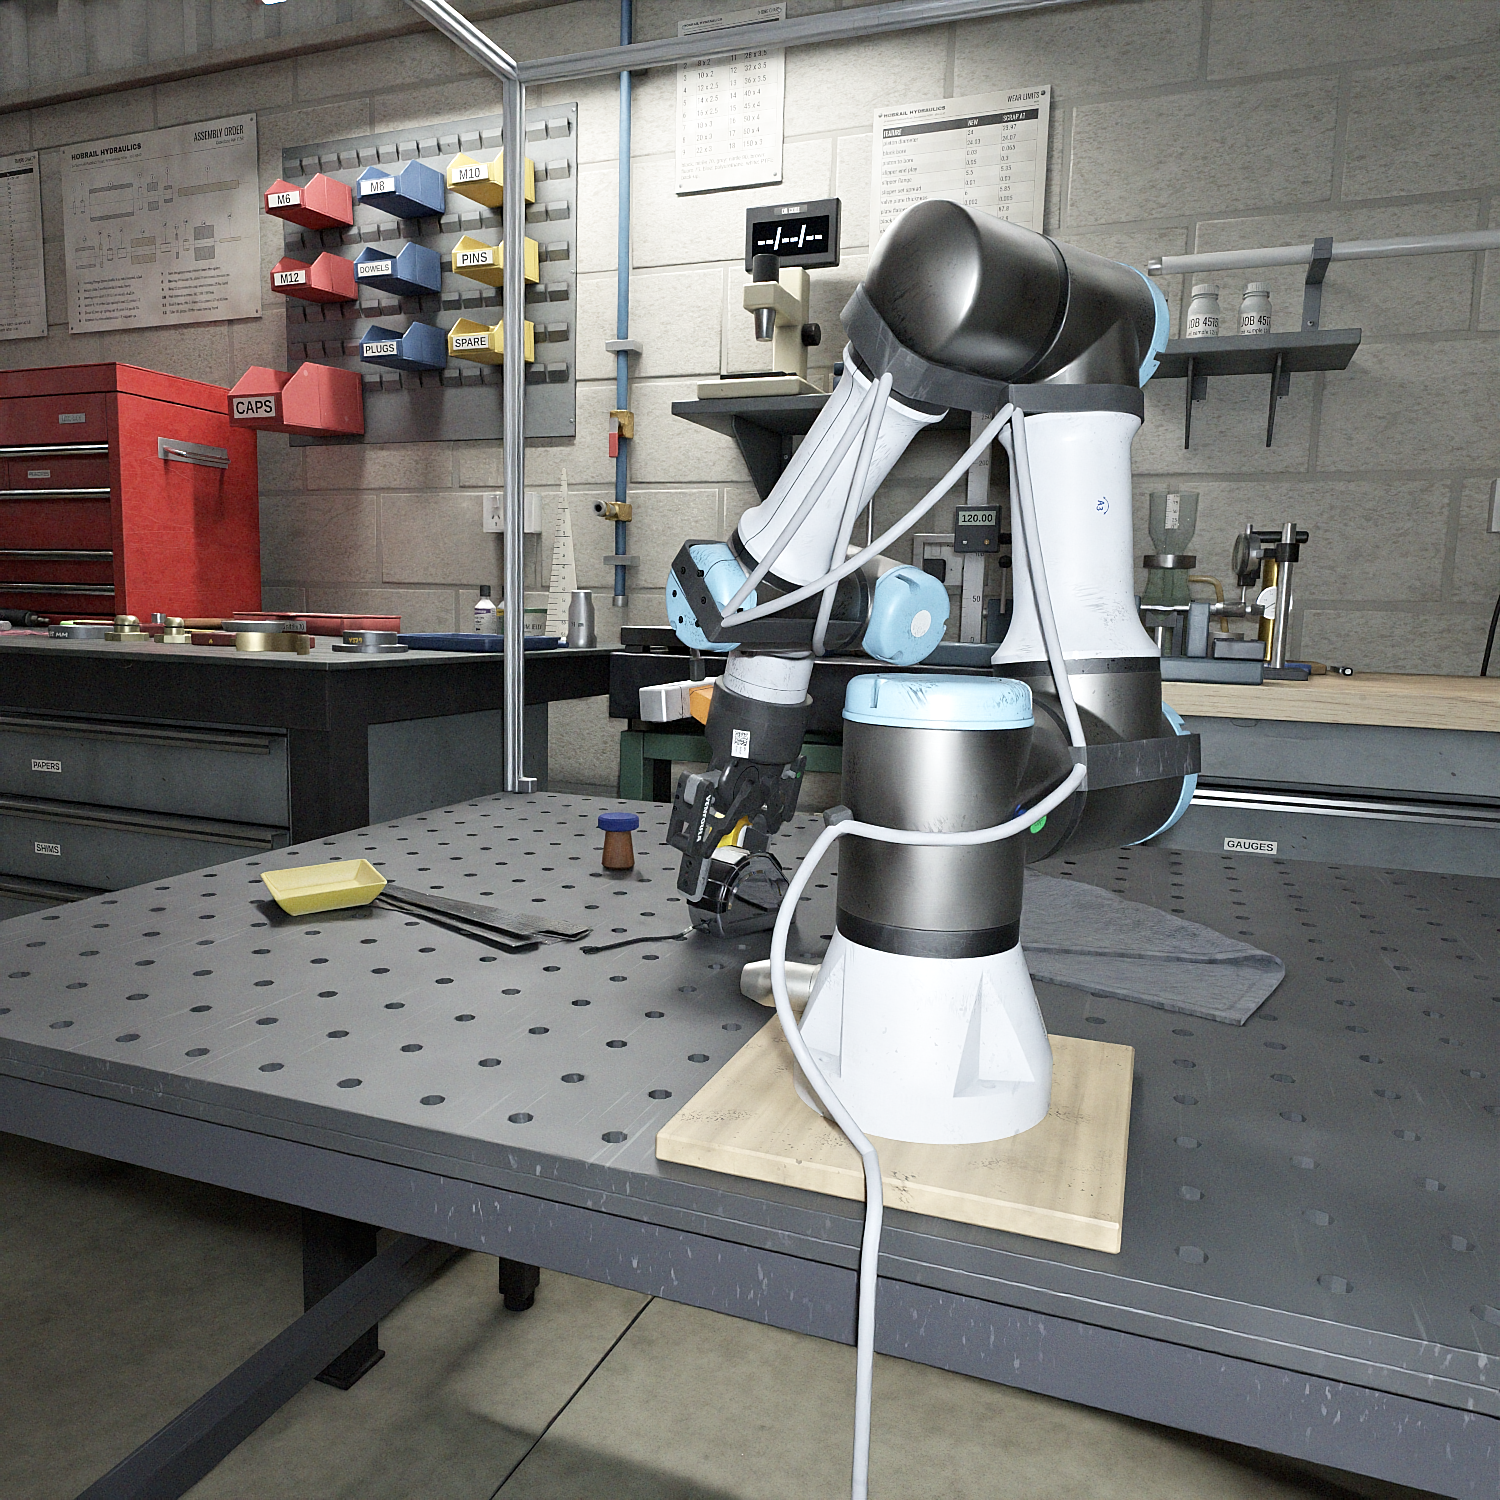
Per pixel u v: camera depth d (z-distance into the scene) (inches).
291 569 99.64
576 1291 63.49
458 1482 49.50
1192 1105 23.13
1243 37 68.30
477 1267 65.54
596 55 53.37
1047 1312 17.55
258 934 33.20
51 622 88.60
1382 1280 17.12
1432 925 37.57
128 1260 65.34
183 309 100.69
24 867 61.16
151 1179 74.45
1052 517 23.45
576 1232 20.88
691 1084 23.53
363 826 53.61
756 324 73.44
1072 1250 17.72
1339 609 69.77
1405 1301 16.61
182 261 100.15
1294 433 69.58
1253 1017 28.38
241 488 94.77
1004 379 23.00
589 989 29.18
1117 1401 17.72
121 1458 50.37
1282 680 55.36
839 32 49.64
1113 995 29.63
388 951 31.91
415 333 87.24
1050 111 72.78
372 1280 49.46
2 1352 57.18
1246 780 51.55
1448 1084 24.53
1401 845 49.51
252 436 95.47
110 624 71.78
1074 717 21.63
